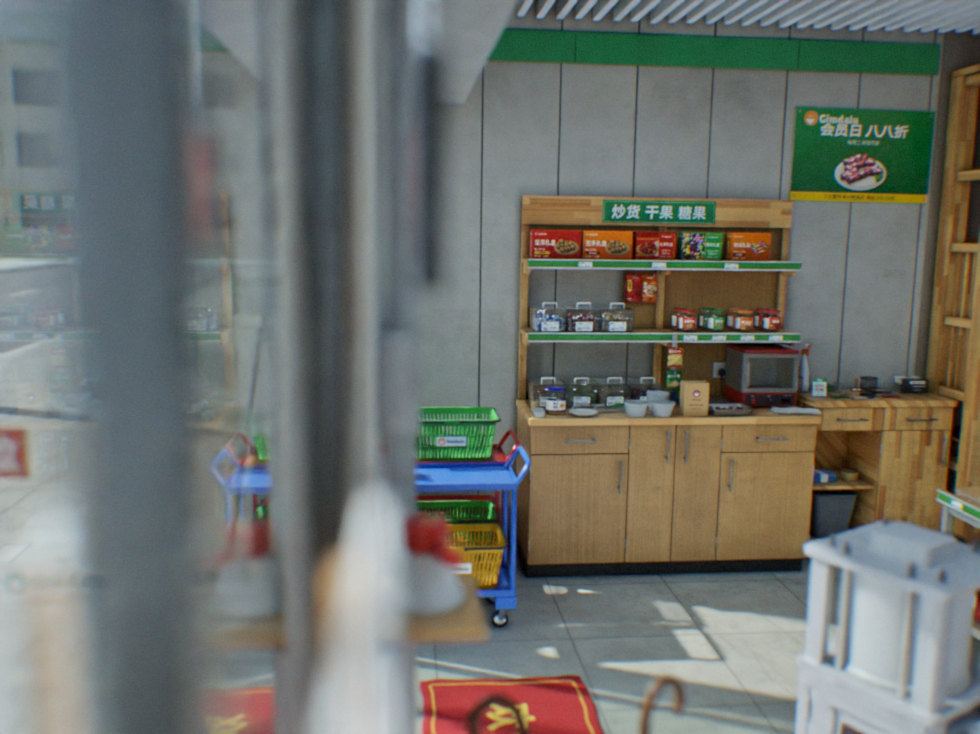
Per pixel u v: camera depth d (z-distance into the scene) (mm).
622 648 3888
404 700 1887
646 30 4773
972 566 2565
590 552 4618
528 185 4835
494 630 4045
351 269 1391
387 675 3621
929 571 2524
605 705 3419
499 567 4058
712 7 4433
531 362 4983
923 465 4905
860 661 2641
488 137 4776
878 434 4878
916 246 5101
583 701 3426
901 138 4991
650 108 4837
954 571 2526
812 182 4979
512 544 3988
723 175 4931
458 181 4795
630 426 4537
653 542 4644
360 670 358
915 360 5213
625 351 5027
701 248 4815
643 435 4551
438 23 2219
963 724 2563
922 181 5040
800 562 4808
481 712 1780
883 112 4959
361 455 1437
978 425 4773
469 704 3401
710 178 4926
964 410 4842
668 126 4861
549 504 4557
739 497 4653
